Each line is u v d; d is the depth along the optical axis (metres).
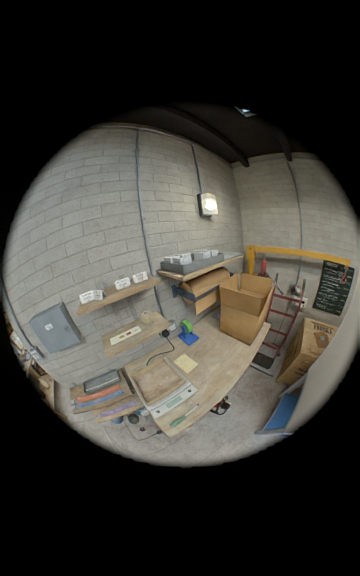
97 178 0.333
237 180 1.074
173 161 0.564
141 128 0.263
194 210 0.807
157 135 0.380
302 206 0.638
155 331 0.572
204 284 0.796
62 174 0.170
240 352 0.689
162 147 0.462
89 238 0.428
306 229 0.717
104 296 0.419
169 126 0.335
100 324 0.543
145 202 0.565
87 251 0.438
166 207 0.659
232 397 0.879
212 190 0.880
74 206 0.317
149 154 0.442
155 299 0.763
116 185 0.421
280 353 1.089
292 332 1.147
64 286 0.380
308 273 0.852
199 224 0.870
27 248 0.175
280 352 1.095
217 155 0.806
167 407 0.378
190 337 0.895
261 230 1.174
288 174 0.549
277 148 0.368
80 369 0.439
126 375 0.696
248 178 0.953
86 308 0.336
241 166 0.910
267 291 0.785
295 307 1.076
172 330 0.862
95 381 0.480
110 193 0.420
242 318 0.711
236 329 0.780
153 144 0.413
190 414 0.348
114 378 0.545
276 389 0.747
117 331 0.580
